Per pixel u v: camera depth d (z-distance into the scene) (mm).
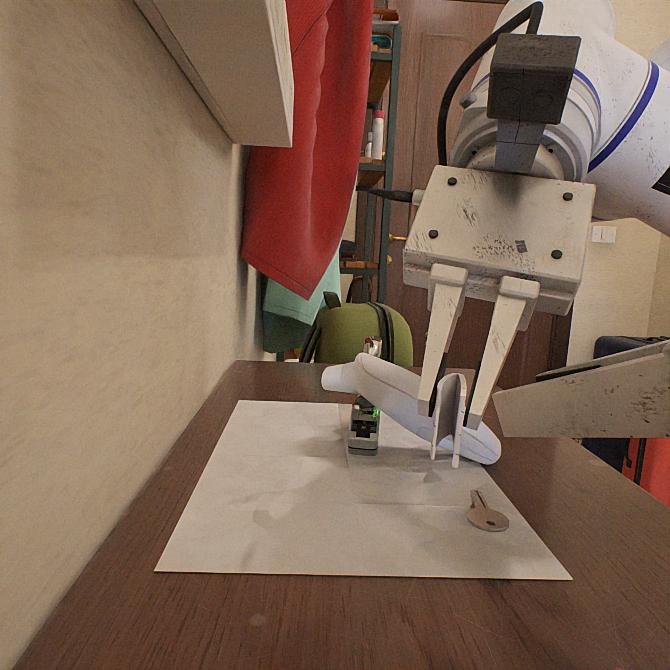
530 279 298
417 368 746
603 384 189
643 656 210
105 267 276
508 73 272
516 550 282
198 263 503
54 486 229
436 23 2317
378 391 406
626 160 393
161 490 334
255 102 487
